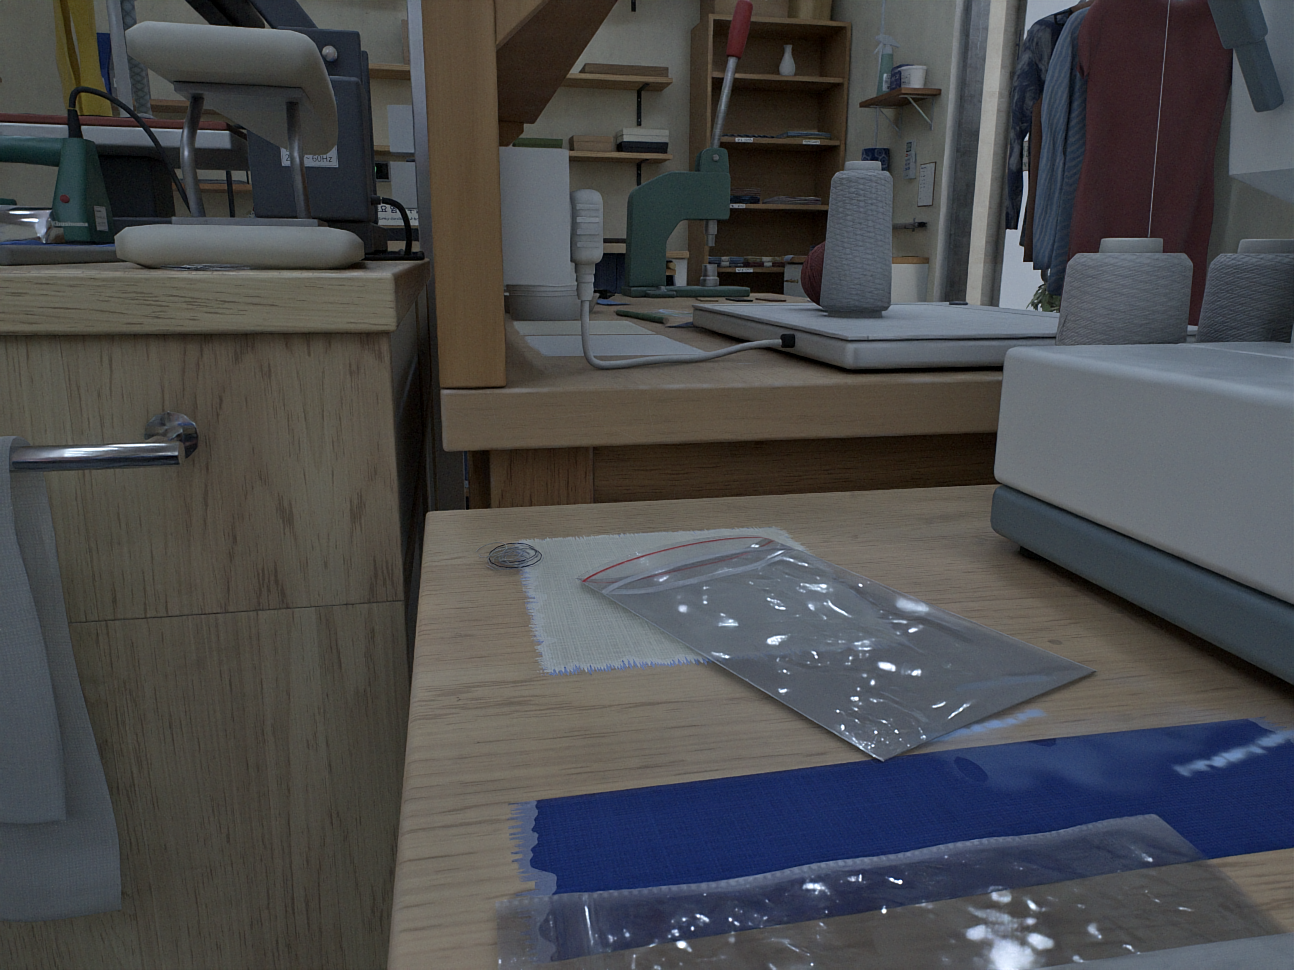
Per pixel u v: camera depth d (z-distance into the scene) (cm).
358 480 51.6
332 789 55.3
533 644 32.8
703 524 47.4
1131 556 34.8
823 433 55.6
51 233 95.7
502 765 25.1
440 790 23.9
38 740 44.2
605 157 481.0
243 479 50.3
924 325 66.1
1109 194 240.7
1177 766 25.2
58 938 53.9
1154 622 35.2
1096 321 45.9
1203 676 30.7
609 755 25.6
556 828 22.3
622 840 21.8
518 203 53.4
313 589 52.4
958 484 62.0
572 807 23.1
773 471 59.0
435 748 25.9
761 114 515.0
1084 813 23.0
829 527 47.1
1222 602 30.7
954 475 61.7
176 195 467.1
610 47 493.2
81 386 47.7
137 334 47.7
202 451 49.6
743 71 507.9
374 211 119.9
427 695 29.0
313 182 108.8
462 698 28.8
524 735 26.6
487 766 25.0
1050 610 36.3
